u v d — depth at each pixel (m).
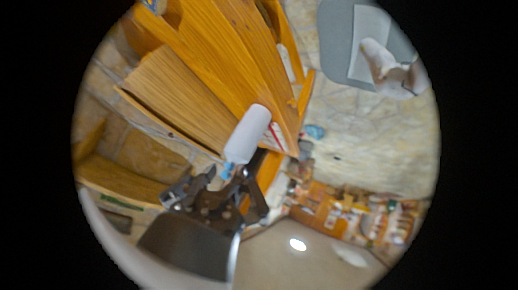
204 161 0.680
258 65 0.157
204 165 0.686
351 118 0.809
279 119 0.276
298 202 4.405
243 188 0.128
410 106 0.241
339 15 0.137
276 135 0.350
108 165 0.181
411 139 0.353
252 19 0.141
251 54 0.138
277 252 1.382
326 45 0.285
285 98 0.327
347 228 2.587
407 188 0.701
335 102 0.791
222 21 0.087
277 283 0.617
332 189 3.623
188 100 0.250
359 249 1.597
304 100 0.531
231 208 0.084
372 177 1.383
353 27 0.145
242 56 0.143
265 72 0.175
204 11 0.070
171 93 0.207
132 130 0.299
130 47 0.151
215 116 0.333
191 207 0.075
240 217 0.076
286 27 0.355
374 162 1.039
